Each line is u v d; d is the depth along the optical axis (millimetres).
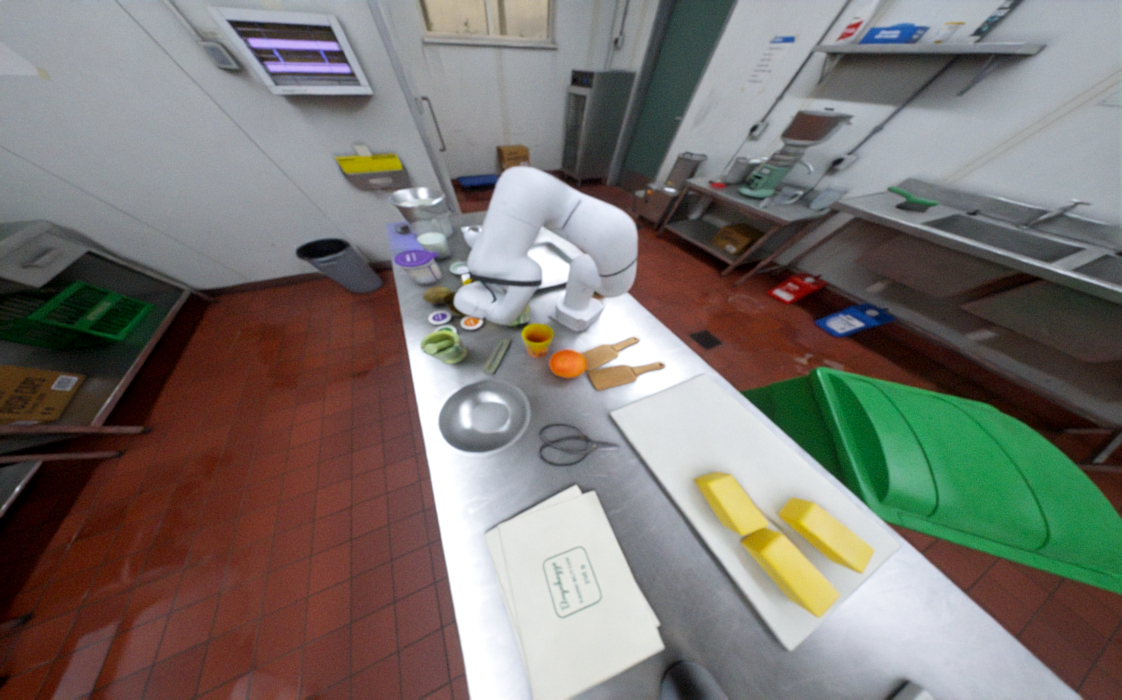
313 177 1424
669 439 497
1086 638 846
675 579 374
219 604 848
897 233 1556
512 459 480
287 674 757
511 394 540
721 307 1946
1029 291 1020
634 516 425
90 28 847
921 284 1257
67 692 726
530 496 440
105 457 1107
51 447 1160
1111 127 984
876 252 1344
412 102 1279
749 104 1919
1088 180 1055
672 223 2531
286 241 1692
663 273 2238
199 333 1639
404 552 948
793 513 401
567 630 333
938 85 1249
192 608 840
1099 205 1056
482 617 344
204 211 1397
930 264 1206
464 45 2391
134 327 1427
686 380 594
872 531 407
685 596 363
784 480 453
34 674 745
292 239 1693
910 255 1247
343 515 1018
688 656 326
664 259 2397
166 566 906
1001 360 1422
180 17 872
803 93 1653
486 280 349
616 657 319
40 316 1144
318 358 1530
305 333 1662
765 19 1663
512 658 321
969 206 1295
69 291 1251
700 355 1622
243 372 1451
